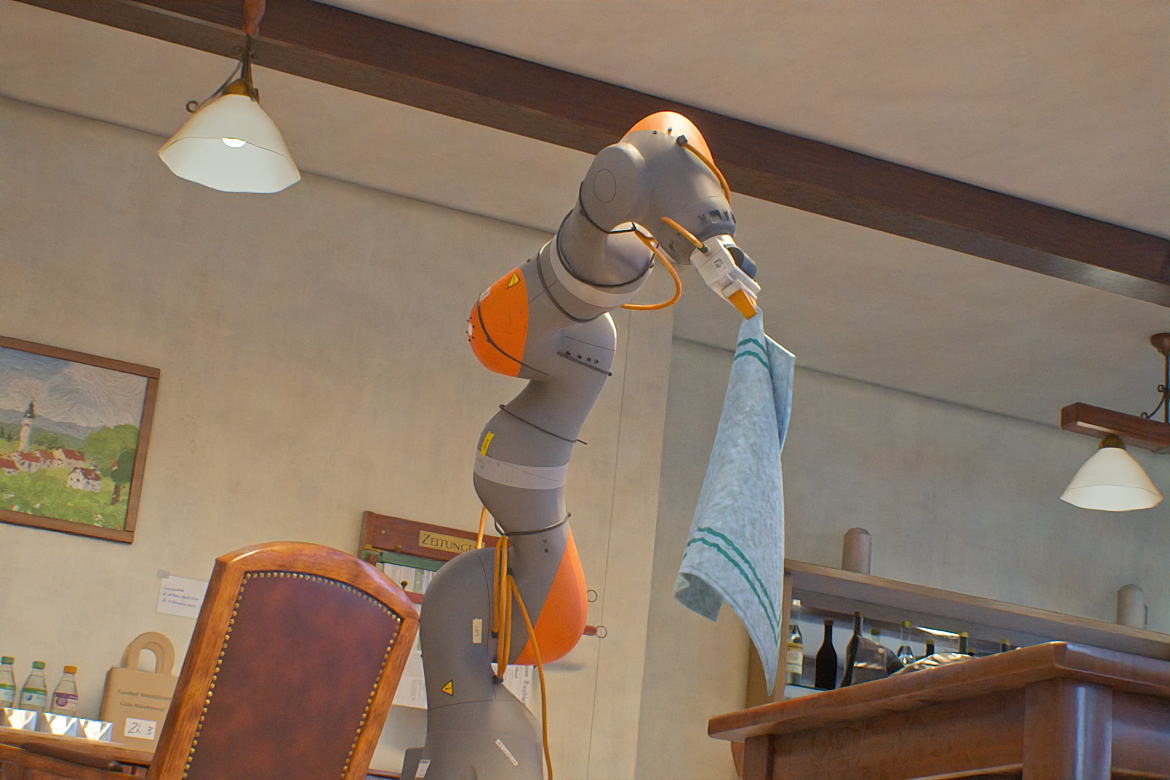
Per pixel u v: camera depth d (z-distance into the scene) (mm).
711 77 5513
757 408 2655
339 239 6364
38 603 5756
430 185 6382
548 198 6393
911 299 6920
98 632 5803
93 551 5849
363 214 6415
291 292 6262
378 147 6147
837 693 2647
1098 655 2278
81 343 5973
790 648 7224
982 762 2424
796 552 7497
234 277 6202
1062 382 7571
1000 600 7796
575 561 3184
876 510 7672
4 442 5809
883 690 2550
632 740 6364
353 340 6305
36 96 6029
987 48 5219
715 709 7226
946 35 5175
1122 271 6151
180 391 6055
